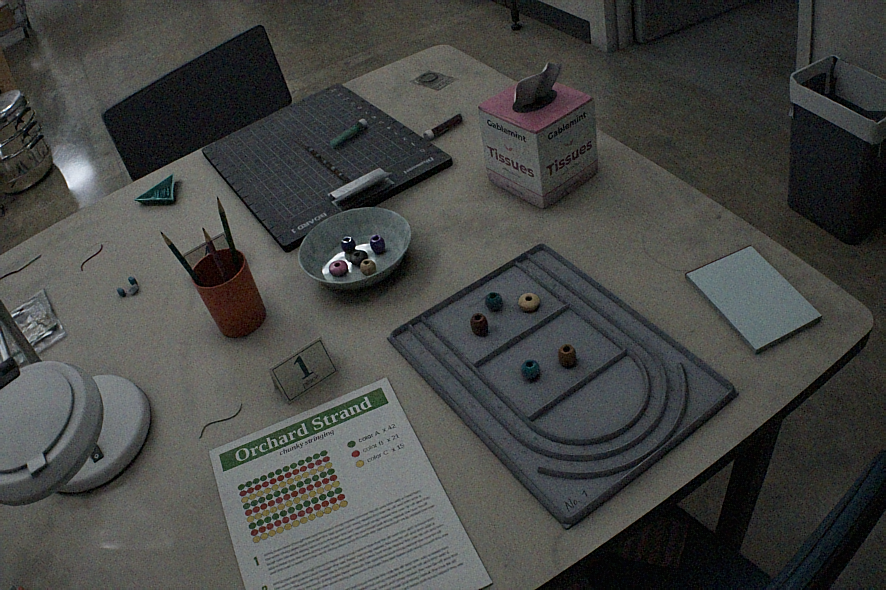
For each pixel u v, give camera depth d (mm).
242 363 895
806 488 1393
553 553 649
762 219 2004
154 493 771
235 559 697
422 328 880
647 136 2388
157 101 1412
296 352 827
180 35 3931
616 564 902
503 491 707
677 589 858
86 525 750
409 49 3169
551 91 988
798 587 497
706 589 849
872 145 1612
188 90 1449
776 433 937
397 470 744
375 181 1061
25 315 1042
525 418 754
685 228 931
